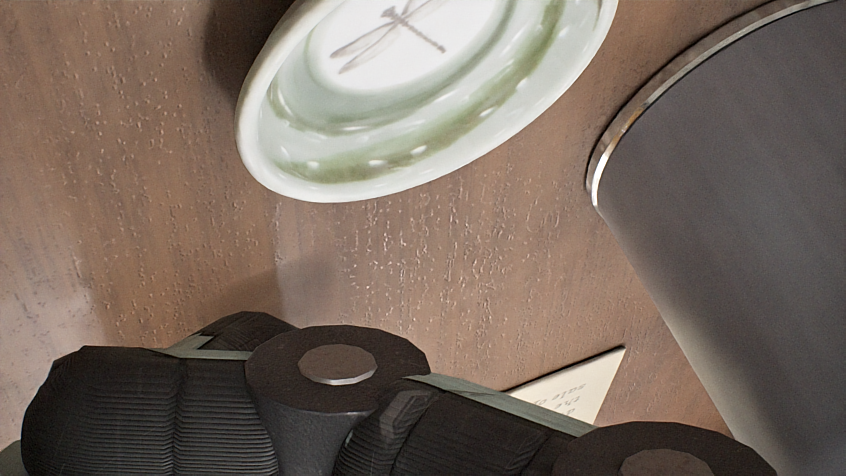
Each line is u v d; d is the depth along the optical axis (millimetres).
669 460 170
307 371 188
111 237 426
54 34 352
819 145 456
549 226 536
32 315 440
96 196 408
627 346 657
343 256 490
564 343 625
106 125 386
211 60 383
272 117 388
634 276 602
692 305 478
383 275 512
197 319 482
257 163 382
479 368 607
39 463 188
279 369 189
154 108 389
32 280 426
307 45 379
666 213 480
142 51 369
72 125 380
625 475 167
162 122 395
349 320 527
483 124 424
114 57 367
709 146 469
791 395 449
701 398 754
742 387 465
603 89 478
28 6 341
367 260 499
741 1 472
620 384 690
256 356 192
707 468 169
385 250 499
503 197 505
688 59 477
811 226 450
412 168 422
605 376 665
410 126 421
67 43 356
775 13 475
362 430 181
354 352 192
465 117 424
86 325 456
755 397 461
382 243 494
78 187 401
